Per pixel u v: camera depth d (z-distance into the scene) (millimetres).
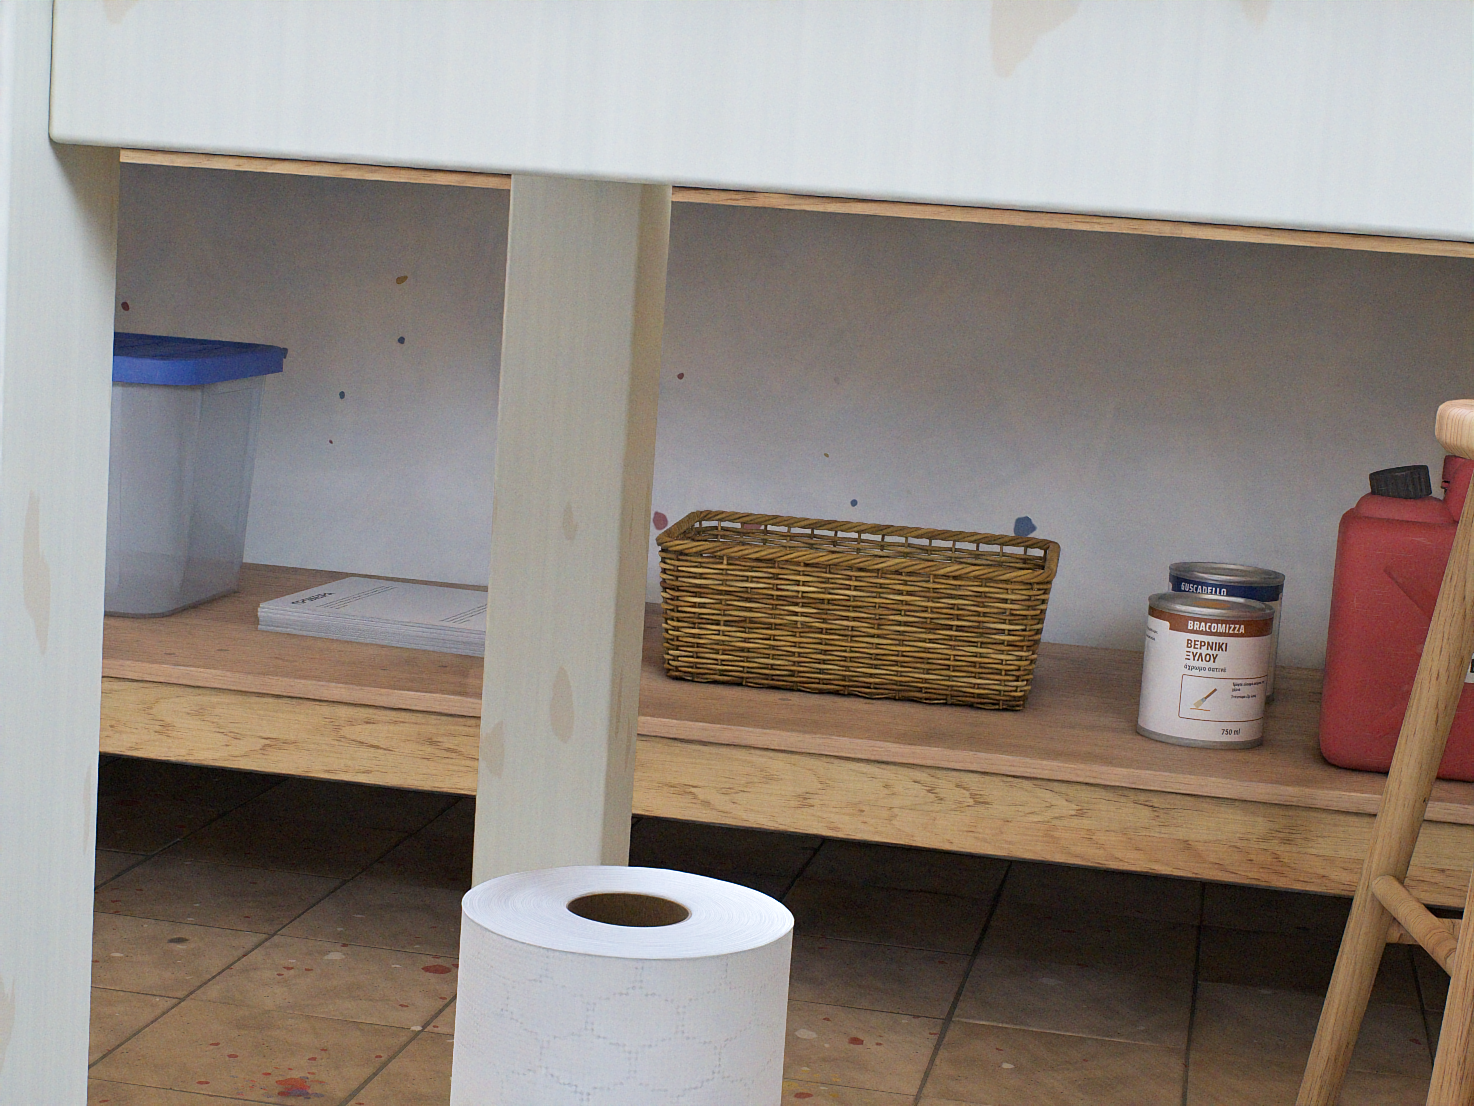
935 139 458
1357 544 2169
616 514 979
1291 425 2717
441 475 2900
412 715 2268
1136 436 2749
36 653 506
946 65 456
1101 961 2471
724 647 2367
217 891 2504
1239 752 2241
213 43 481
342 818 2809
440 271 2871
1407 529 2160
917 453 2795
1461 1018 1653
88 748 533
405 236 2874
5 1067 509
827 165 462
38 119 486
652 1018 836
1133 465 2753
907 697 2363
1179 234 2096
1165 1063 2189
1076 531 2773
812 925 2529
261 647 2409
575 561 984
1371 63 442
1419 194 443
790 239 2793
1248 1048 2243
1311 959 2527
